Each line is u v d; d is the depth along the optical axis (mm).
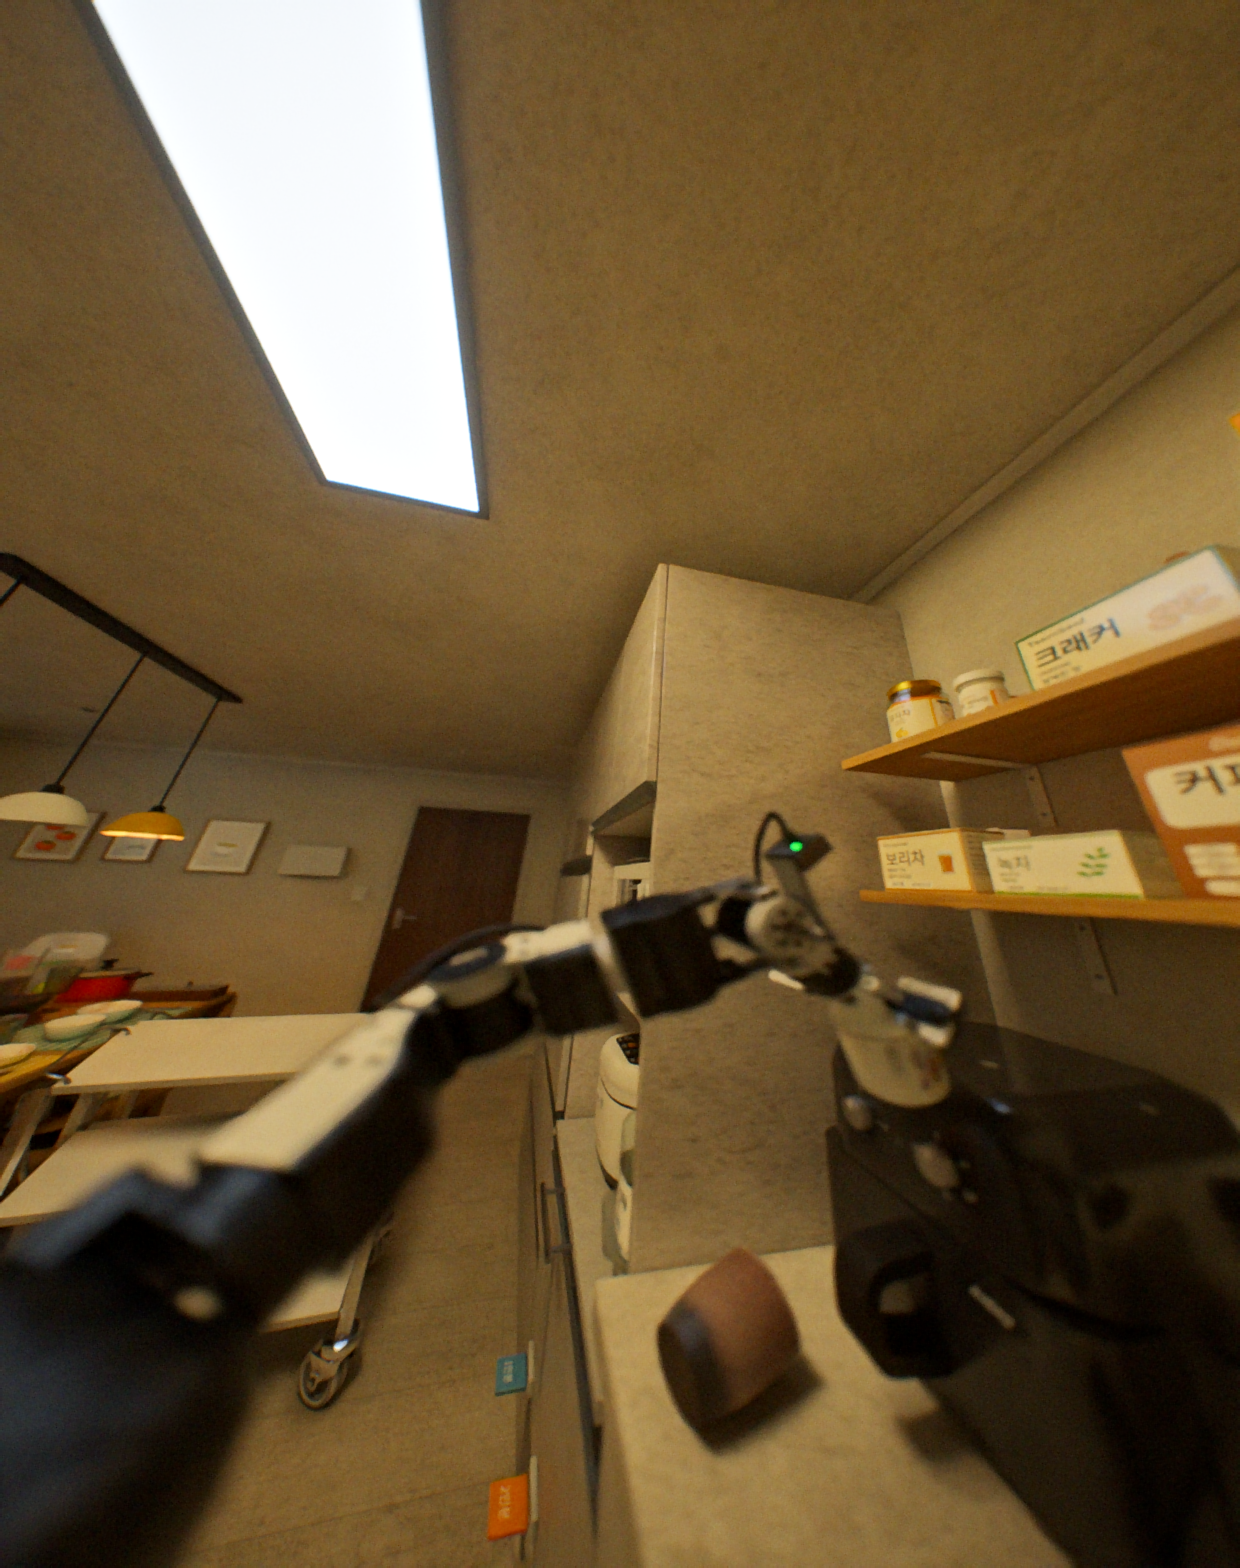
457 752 2717
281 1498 762
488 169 482
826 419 723
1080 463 694
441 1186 1543
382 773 3189
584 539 998
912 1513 290
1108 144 450
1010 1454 295
